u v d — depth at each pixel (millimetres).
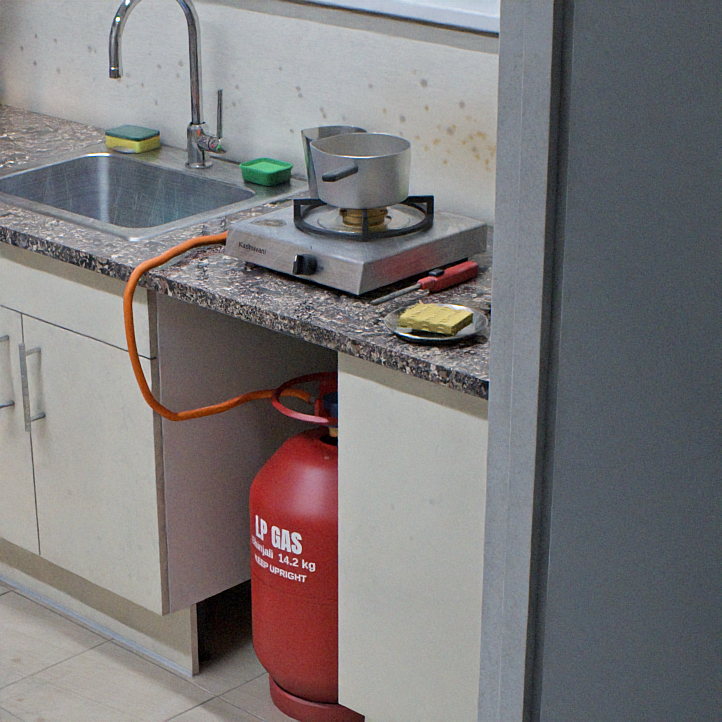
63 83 4136
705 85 1347
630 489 1530
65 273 3497
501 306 1633
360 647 3247
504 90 1551
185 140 3912
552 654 1663
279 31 3614
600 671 1622
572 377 1542
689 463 1472
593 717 1647
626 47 1392
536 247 1568
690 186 1387
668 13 1352
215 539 3657
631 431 1509
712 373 1426
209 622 3933
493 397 1676
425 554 3054
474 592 3002
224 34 3724
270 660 3541
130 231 3449
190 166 3779
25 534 3887
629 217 1442
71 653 3848
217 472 3601
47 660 3829
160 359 3415
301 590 3422
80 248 3386
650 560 1536
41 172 3851
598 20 1405
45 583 4016
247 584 4066
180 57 3838
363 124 3539
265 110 3714
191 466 3552
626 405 1505
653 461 1501
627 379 1495
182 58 3835
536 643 1738
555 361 1610
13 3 4167
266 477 3440
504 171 1580
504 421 1676
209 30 3751
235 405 3482
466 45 3298
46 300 3567
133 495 3574
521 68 1531
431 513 3013
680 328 1437
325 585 3401
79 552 3767
